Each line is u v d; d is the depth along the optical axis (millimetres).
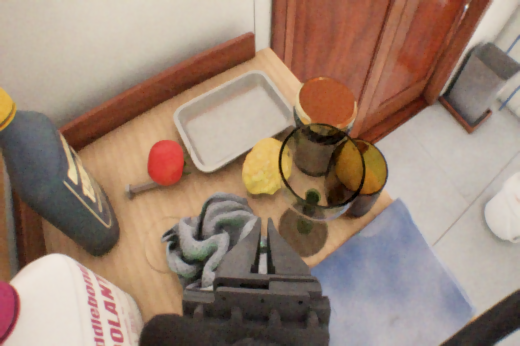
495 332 53
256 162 399
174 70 495
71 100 466
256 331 143
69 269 223
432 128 1656
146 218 424
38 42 370
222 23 546
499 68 1524
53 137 285
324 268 379
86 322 212
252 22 585
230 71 563
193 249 355
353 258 386
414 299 362
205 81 551
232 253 180
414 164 1537
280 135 491
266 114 508
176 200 437
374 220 412
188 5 479
